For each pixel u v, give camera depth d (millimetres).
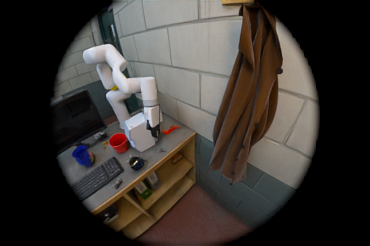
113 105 821
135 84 540
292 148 427
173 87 813
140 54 925
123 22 882
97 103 2503
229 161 482
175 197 1205
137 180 595
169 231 1016
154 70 892
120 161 688
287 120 400
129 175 612
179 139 806
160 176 1044
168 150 737
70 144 636
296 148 411
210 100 631
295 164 435
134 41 903
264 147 521
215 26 429
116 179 593
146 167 649
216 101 605
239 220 1039
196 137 903
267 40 265
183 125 924
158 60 793
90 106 679
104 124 763
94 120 713
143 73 1037
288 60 317
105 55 552
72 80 1986
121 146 689
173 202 1164
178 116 956
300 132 378
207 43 489
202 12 431
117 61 551
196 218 1106
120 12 844
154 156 707
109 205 512
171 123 955
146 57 882
